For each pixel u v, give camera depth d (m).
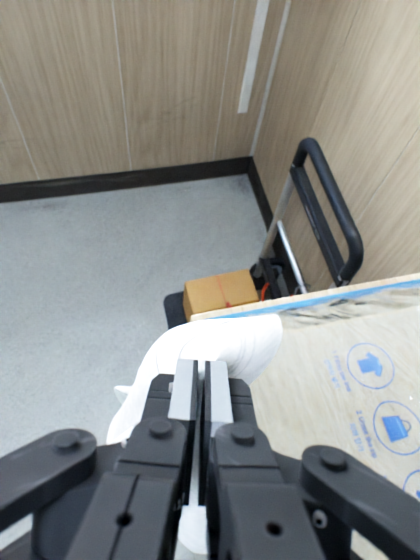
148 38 1.194
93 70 1.234
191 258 1.549
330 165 1.116
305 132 1.221
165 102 1.375
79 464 0.089
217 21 1.201
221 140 1.569
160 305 1.454
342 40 0.993
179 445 0.096
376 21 0.876
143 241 1.563
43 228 1.549
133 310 1.437
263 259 1.321
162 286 1.487
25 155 1.428
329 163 1.119
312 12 1.100
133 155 1.530
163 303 1.453
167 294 1.475
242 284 1.329
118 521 0.070
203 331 0.172
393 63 0.844
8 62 1.168
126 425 0.335
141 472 0.087
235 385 0.134
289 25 1.226
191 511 0.267
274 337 0.171
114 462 0.097
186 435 0.099
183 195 1.675
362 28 0.920
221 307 1.287
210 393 0.120
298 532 0.070
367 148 0.956
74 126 1.374
